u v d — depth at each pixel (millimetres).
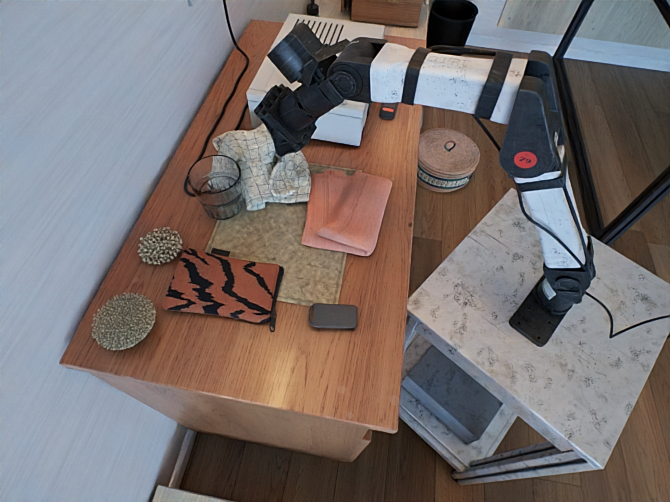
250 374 579
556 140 480
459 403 1087
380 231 727
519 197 565
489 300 737
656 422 1304
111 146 649
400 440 1258
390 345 608
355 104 772
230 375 577
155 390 681
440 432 1137
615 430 616
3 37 434
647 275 775
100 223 653
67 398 639
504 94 447
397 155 838
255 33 1090
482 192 1851
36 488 598
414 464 1222
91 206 624
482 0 2333
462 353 680
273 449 1236
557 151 483
